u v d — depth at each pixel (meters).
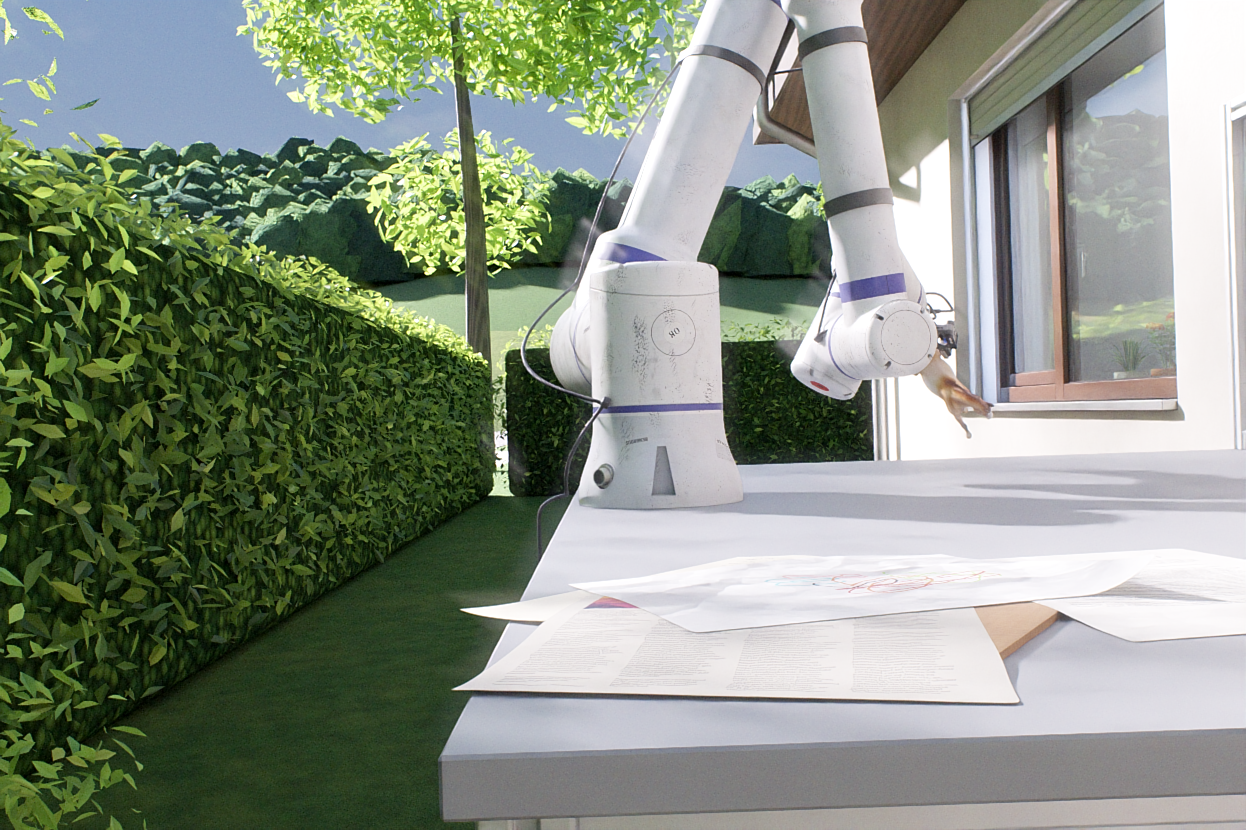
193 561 3.888
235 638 4.294
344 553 5.966
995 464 2.010
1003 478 1.644
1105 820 0.393
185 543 3.822
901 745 0.382
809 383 1.691
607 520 1.201
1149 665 0.477
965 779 0.382
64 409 3.024
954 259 5.024
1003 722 0.400
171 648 3.677
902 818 0.392
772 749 0.382
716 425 1.383
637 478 1.334
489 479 12.052
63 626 2.837
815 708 0.427
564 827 0.392
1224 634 0.530
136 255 3.508
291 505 5.048
